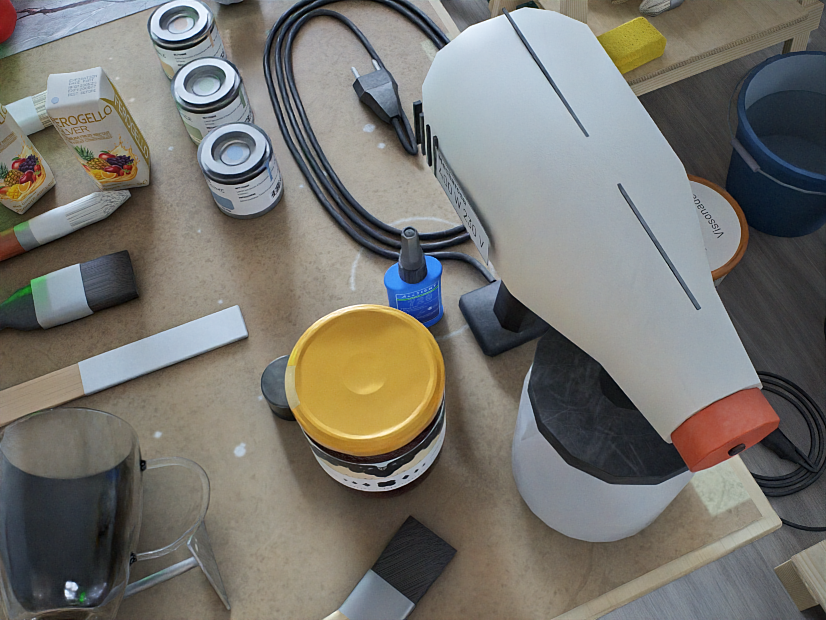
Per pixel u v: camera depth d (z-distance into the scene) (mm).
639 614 1229
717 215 1348
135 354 575
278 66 697
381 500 522
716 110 1678
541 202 343
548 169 344
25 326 583
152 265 615
